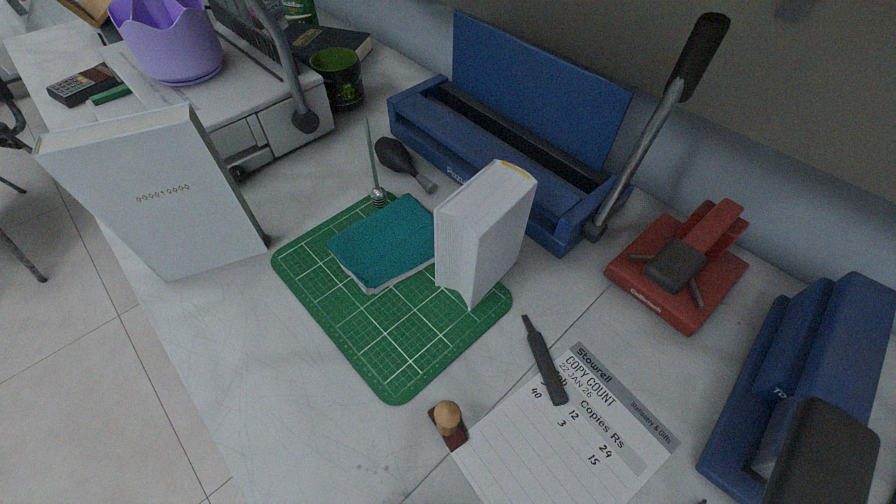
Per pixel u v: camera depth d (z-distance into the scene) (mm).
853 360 367
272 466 405
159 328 499
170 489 1120
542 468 404
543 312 514
